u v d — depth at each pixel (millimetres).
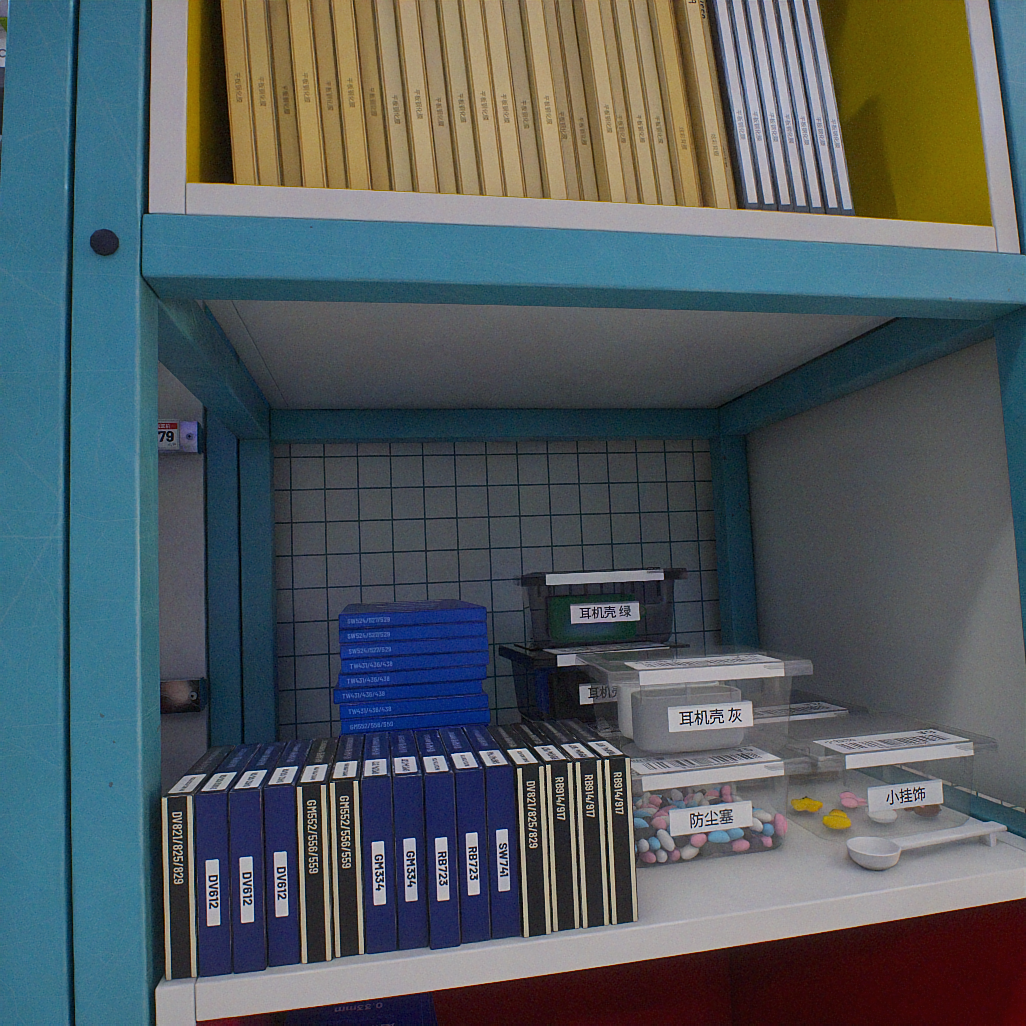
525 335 518
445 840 327
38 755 295
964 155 423
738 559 777
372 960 316
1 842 290
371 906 322
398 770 338
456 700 513
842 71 530
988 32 416
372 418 721
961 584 502
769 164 407
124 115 323
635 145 391
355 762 356
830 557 651
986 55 414
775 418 705
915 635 548
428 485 785
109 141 321
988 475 477
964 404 495
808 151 413
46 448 306
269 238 330
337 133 365
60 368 310
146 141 331
